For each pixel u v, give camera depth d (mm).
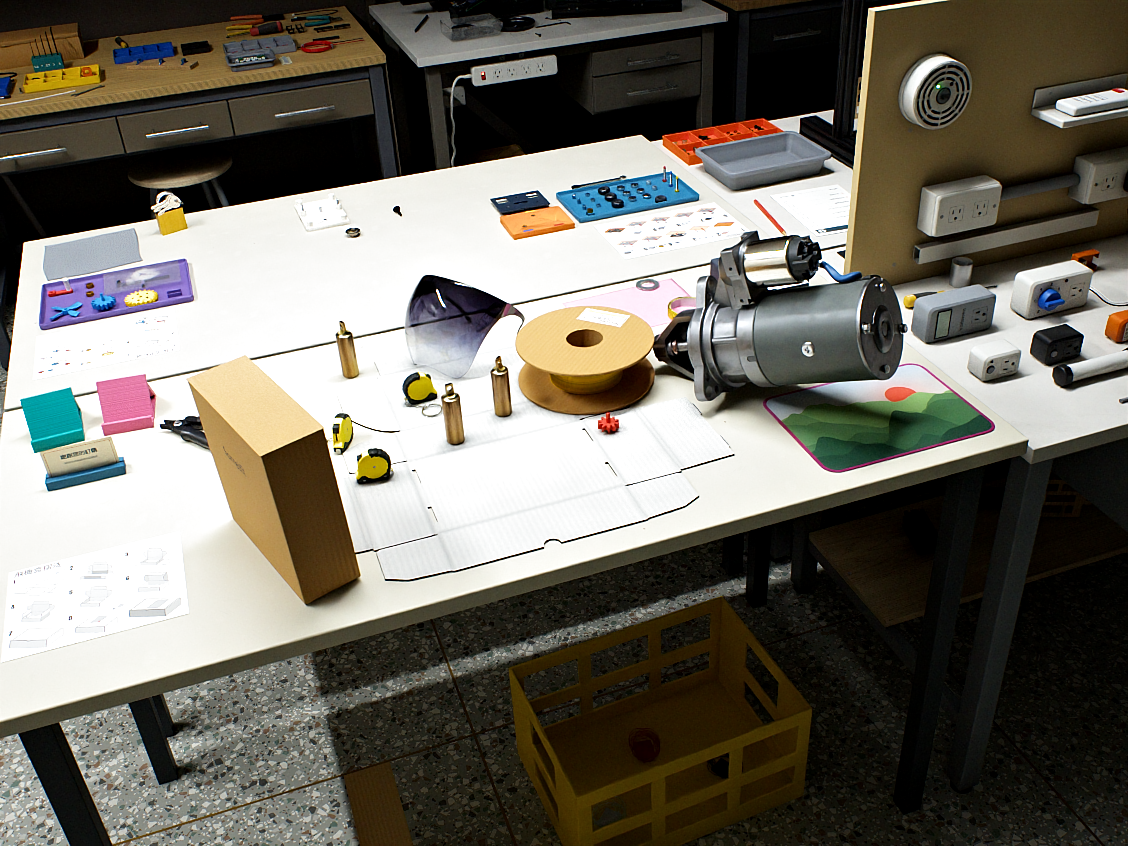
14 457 1565
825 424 1531
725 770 2003
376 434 1568
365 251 2075
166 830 1970
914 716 1807
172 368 1750
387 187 2333
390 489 1454
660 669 2107
